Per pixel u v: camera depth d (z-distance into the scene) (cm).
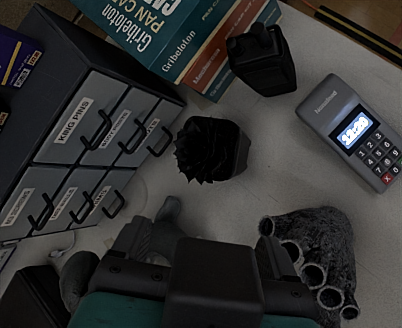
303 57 49.6
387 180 39.6
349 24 121.3
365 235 41.4
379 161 40.4
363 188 42.8
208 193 50.4
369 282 39.9
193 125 38.1
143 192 54.4
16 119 35.8
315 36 49.6
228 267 10.5
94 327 8.9
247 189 48.4
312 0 129.6
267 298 12.1
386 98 44.2
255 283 9.9
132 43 35.6
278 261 16.0
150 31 35.1
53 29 36.7
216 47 41.8
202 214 50.0
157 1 35.6
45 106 34.4
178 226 50.9
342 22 122.4
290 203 45.8
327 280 25.6
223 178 41.6
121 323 9.3
